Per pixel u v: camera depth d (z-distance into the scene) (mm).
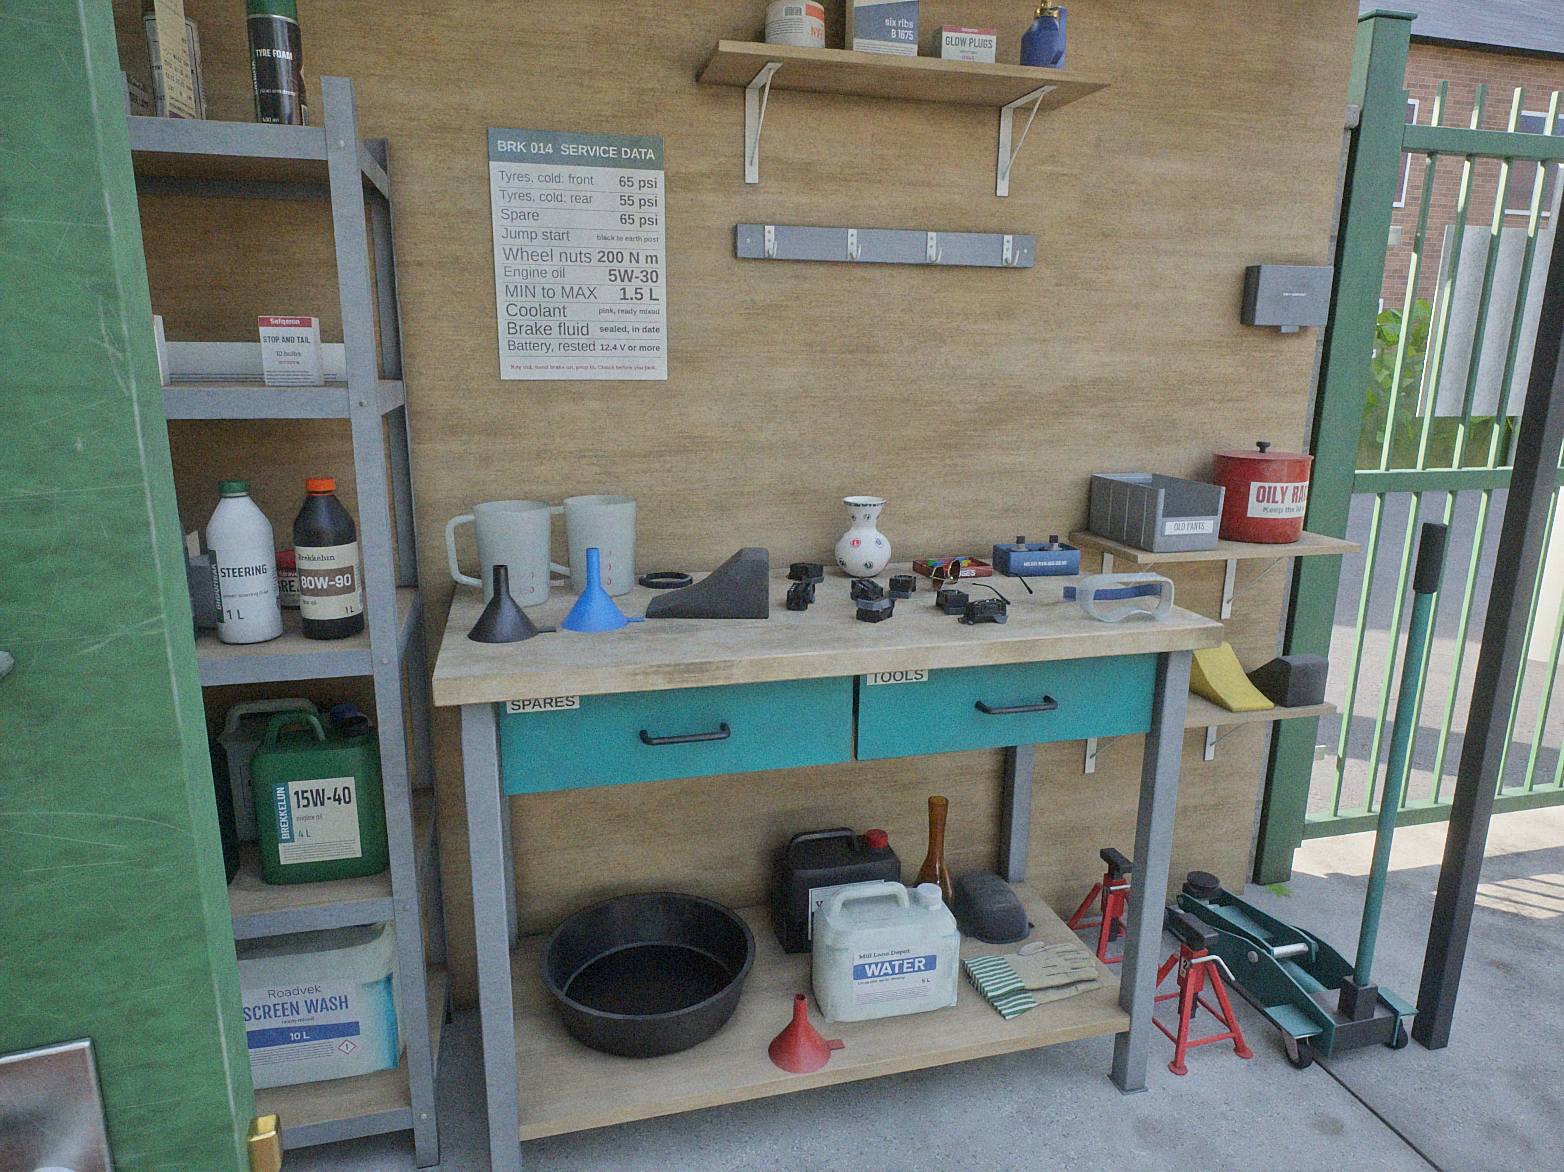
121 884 351
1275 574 2283
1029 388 2024
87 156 303
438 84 1637
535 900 2005
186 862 357
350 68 1600
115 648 335
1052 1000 1815
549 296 1750
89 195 305
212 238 1605
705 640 1478
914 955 1748
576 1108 1549
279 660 1397
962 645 1481
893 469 1990
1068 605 1702
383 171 1572
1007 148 1896
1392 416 2380
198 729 372
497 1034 1466
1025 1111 1765
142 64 1530
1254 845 2506
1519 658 1753
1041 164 1925
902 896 1780
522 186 1700
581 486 1842
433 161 1660
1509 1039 1962
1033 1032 1732
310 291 1658
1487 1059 1906
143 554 331
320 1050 1643
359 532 1763
